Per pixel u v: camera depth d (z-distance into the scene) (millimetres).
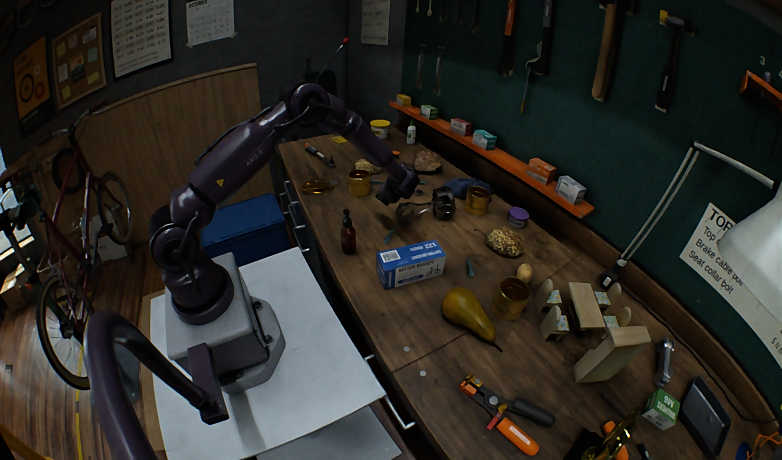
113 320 121
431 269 653
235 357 405
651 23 390
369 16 1582
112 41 934
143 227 1769
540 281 673
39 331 280
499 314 575
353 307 592
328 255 709
